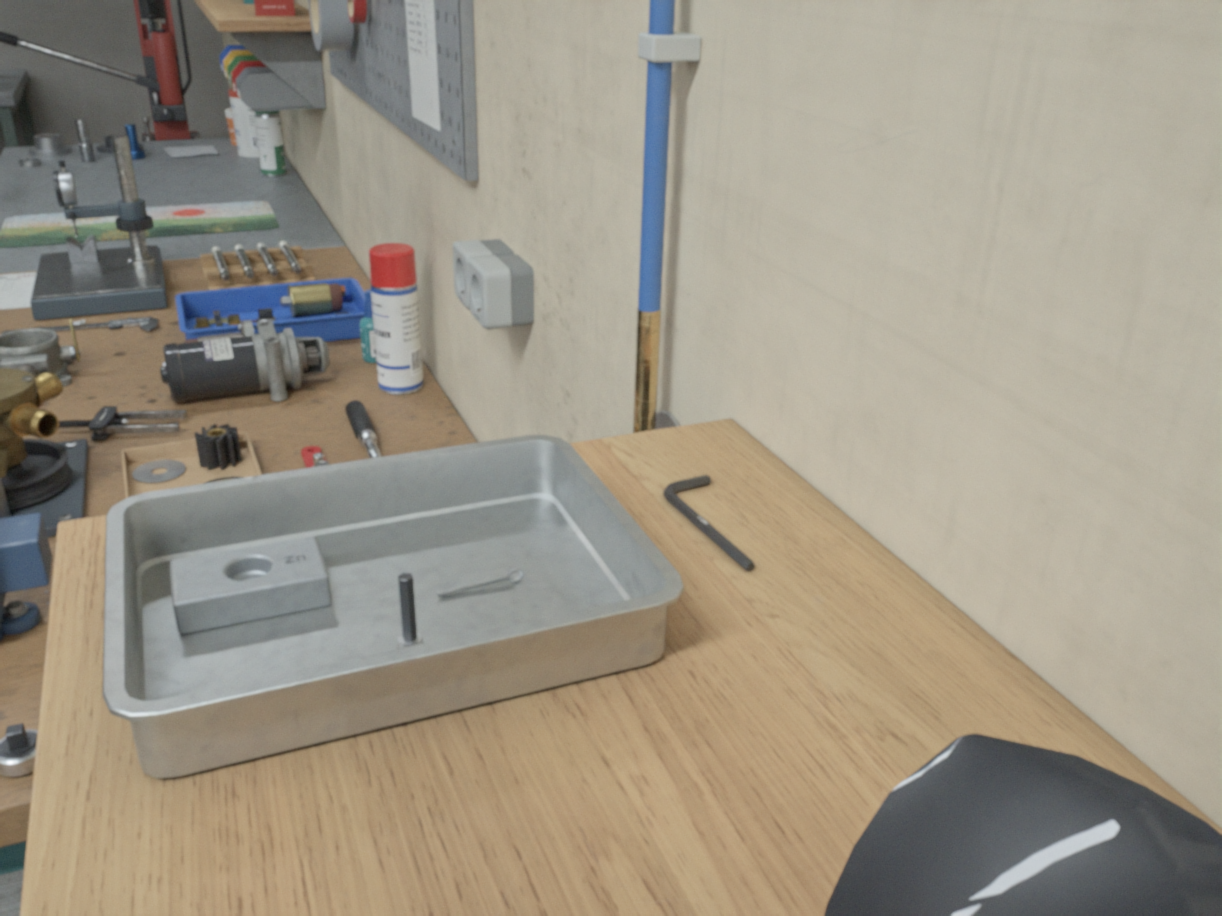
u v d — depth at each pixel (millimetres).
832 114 577
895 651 502
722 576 556
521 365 1194
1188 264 388
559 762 430
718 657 494
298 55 2168
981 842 320
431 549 565
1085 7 413
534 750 436
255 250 2070
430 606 518
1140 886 282
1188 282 389
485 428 1390
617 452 682
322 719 429
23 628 1019
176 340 1722
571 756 433
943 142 499
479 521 592
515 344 1204
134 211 1879
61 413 1464
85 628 502
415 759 430
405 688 438
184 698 399
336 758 429
